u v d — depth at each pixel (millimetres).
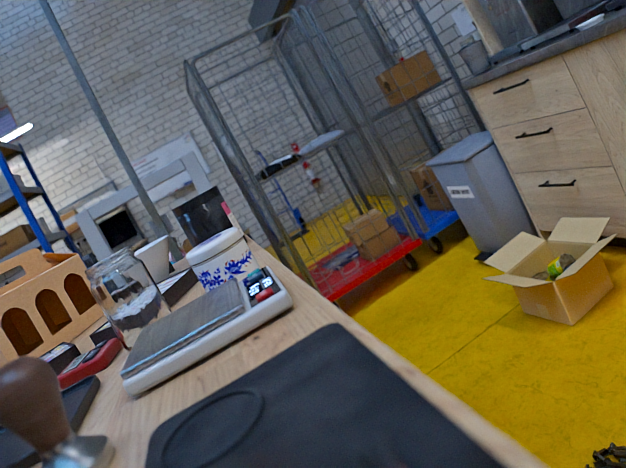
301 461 183
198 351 373
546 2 1879
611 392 1134
